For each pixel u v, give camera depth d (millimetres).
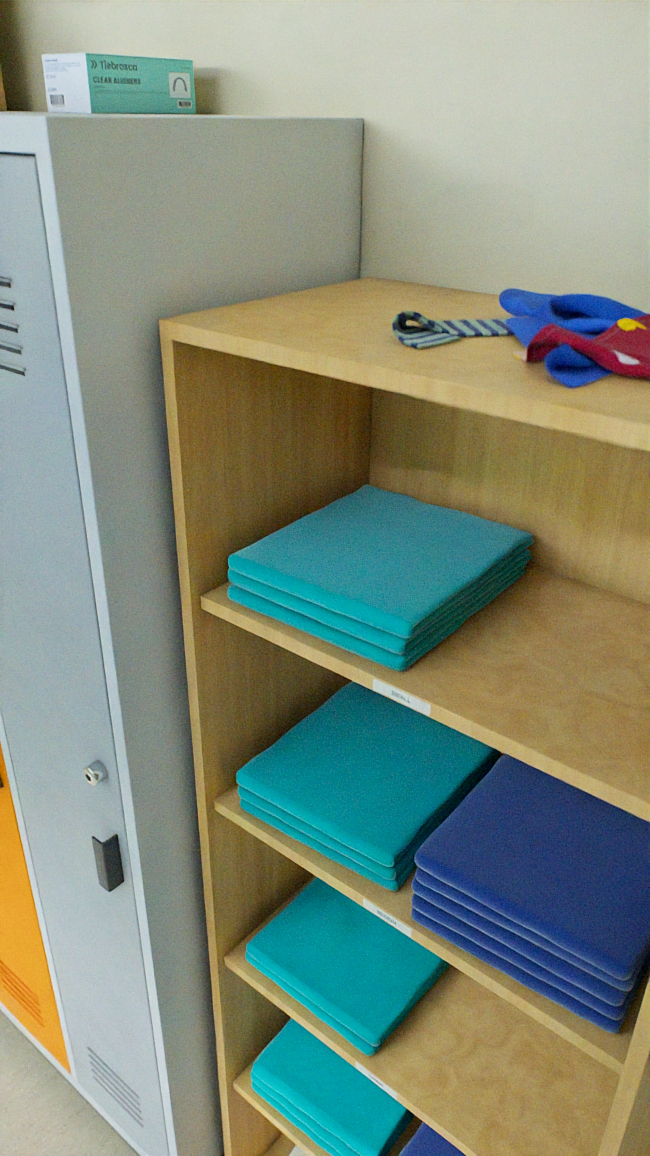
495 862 947
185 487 949
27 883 1469
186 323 855
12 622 1135
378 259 1101
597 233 917
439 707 838
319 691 1302
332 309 925
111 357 864
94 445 882
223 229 924
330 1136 1359
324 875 1072
